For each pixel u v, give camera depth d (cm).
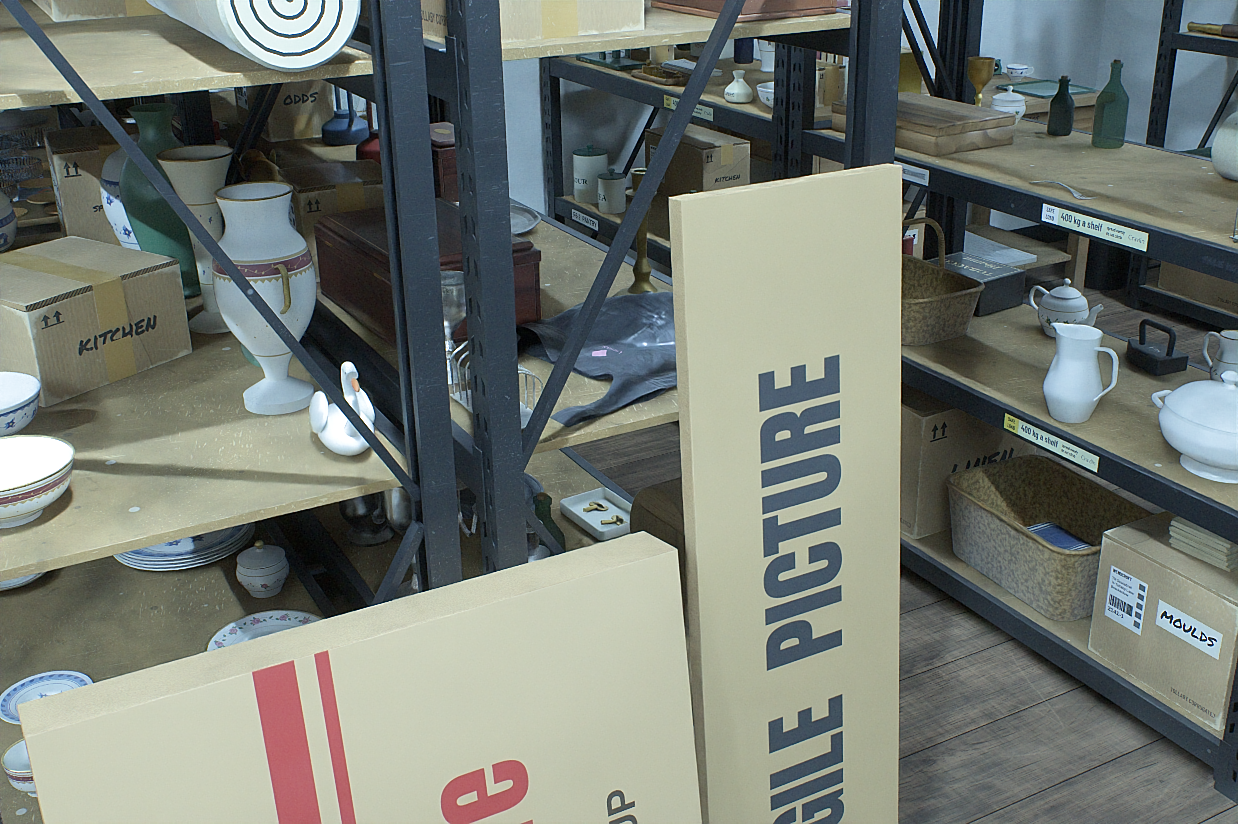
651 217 472.5
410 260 152.4
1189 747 282.9
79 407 189.8
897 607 198.6
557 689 169.0
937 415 347.4
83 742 142.4
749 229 169.4
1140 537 295.5
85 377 194.5
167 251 229.4
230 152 210.6
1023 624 320.7
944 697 310.2
